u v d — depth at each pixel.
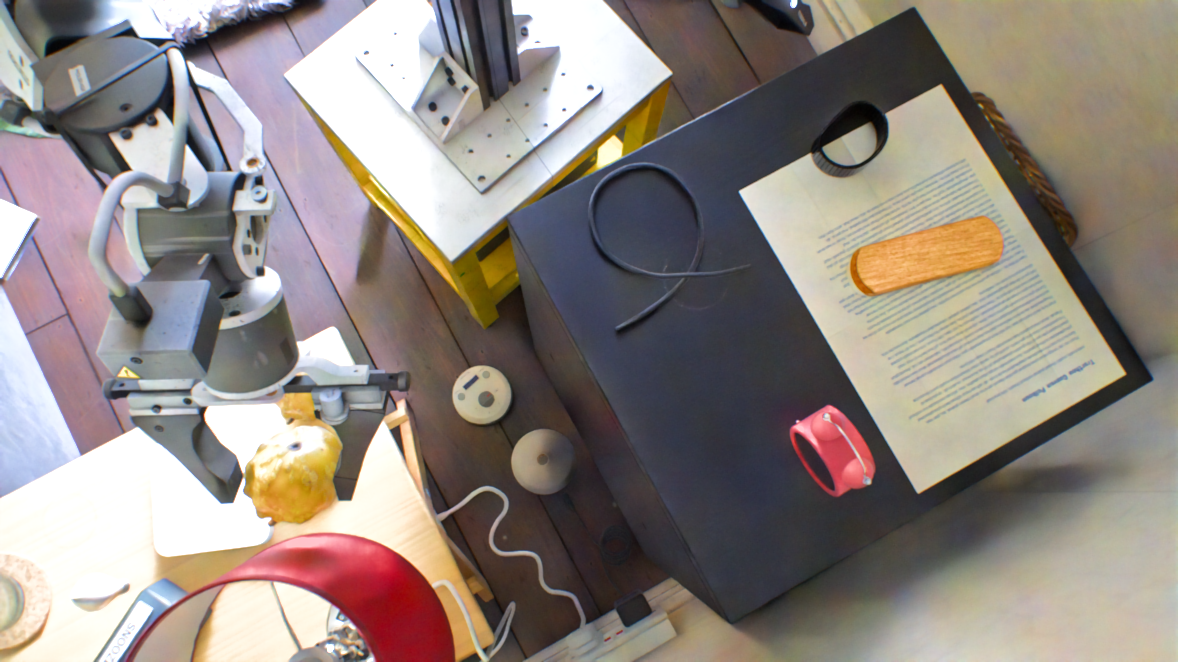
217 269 0.450
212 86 0.479
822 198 0.782
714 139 0.789
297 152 1.582
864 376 0.759
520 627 1.465
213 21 1.581
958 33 1.273
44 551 0.909
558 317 0.782
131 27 0.485
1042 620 0.598
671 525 0.773
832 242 0.776
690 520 0.738
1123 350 0.767
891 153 0.790
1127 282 1.207
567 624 1.467
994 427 0.754
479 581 1.395
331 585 0.552
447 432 1.512
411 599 0.631
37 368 1.426
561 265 0.769
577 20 1.124
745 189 0.782
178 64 0.443
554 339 0.956
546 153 1.096
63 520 0.914
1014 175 0.789
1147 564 0.595
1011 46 1.188
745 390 0.755
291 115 1.593
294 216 1.565
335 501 0.922
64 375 1.514
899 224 0.780
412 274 1.552
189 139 0.495
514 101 1.095
